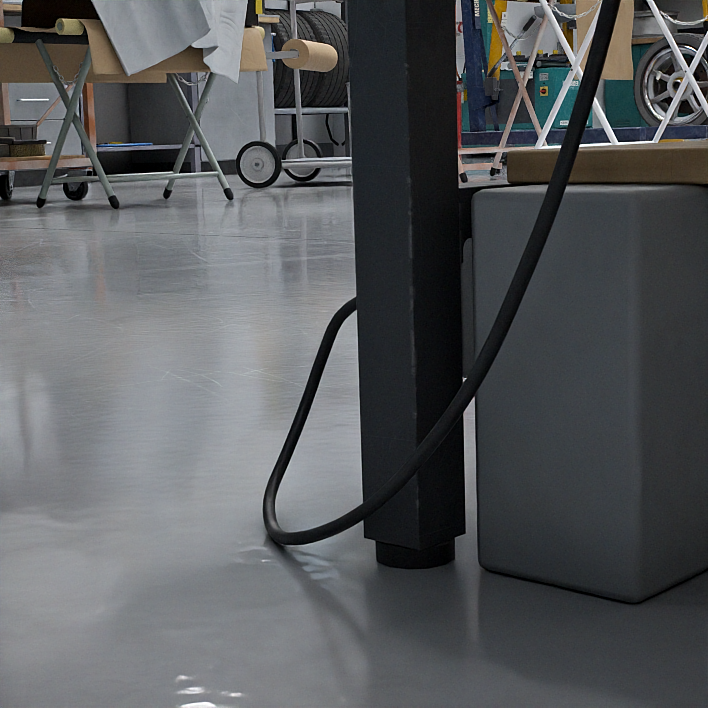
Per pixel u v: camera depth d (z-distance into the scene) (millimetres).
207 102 8001
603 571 700
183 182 7107
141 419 1189
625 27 6499
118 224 3854
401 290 738
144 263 2647
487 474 741
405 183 726
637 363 674
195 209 4504
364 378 764
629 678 604
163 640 667
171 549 813
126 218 4126
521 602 704
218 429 1139
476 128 8259
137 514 891
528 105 6379
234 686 609
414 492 750
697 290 707
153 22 4604
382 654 640
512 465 729
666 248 682
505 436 730
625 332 673
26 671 633
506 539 738
